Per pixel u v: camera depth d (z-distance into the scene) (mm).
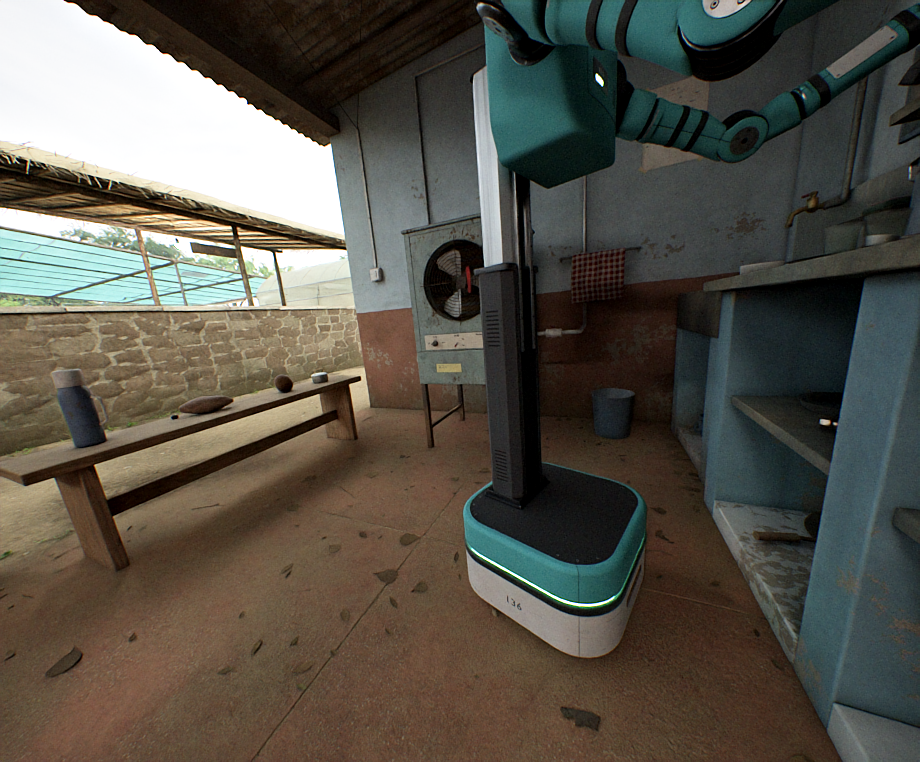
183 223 4865
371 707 668
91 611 974
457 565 1031
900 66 1045
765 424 831
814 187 1459
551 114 567
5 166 2653
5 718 706
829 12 1374
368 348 2937
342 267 8423
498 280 771
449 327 1754
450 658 751
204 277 9437
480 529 811
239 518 1403
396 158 2409
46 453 1114
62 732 671
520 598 761
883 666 518
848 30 1267
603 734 595
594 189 1949
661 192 1823
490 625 823
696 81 1659
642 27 369
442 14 1907
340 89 2360
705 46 336
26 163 2553
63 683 770
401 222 2514
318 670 750
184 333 3675
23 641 892
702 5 325
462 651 765
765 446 1041
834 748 552
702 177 1737
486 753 583
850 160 1183
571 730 605
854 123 1161
